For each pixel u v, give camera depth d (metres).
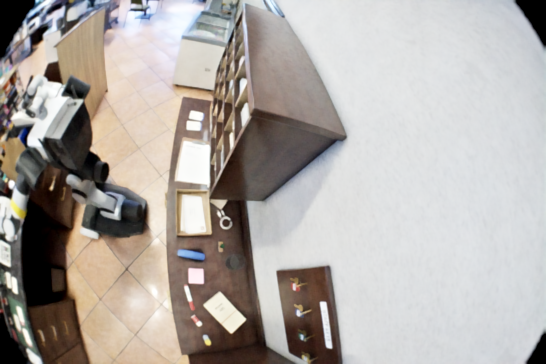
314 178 0.593
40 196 0.548
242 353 0.709
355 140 0.454
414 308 0.267
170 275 0.794
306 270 0.563
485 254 0.163
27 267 0.433
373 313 0.352
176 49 2.562
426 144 0.288
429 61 0.248
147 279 1.318
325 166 0.551
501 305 0.097
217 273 0.919
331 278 0.487
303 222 0.629
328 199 0.534
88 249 1.089
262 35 0.528
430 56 0.242
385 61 0.351
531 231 0.078
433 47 0.228
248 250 0.998
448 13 0.153
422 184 0.297
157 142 1.855
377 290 0.358
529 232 0.082
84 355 0.516
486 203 0.175
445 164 0.253
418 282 0.276
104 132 1.524
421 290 0.265
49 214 0.669
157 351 1.045
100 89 1.424
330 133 0.449
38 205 0.519
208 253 0.940
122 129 1.664
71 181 0.601
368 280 0.386
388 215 0.364
